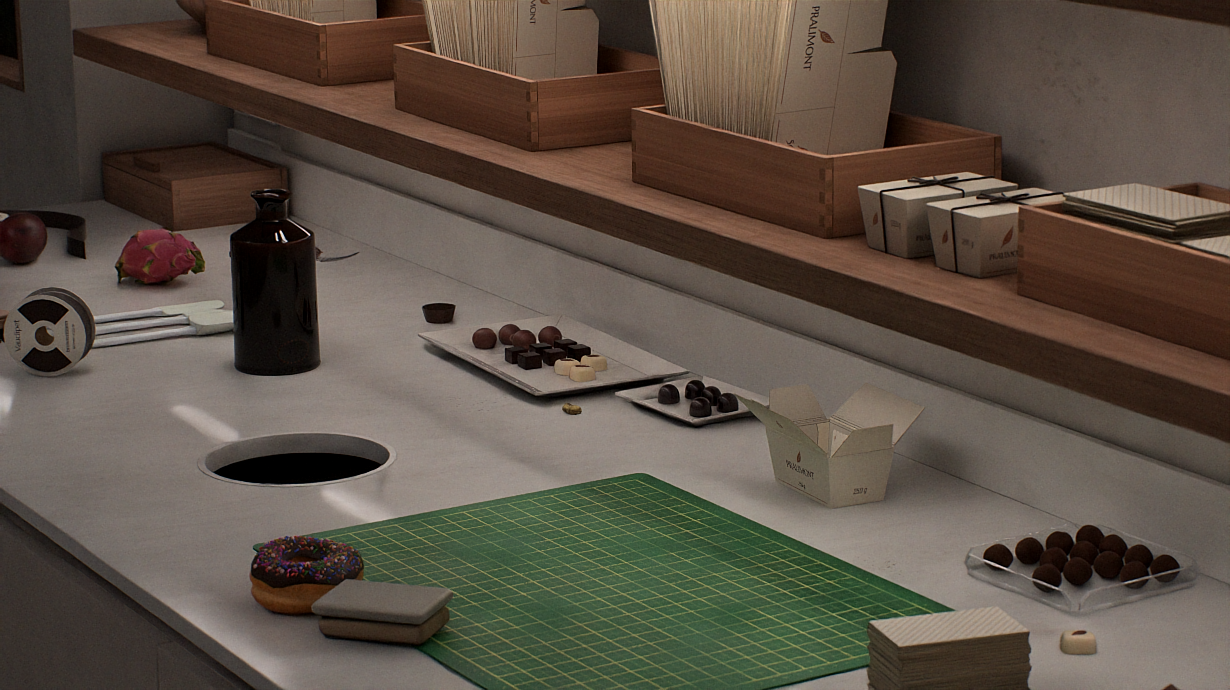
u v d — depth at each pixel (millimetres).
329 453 3521
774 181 2863
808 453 2994
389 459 3171
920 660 2402
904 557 2827
